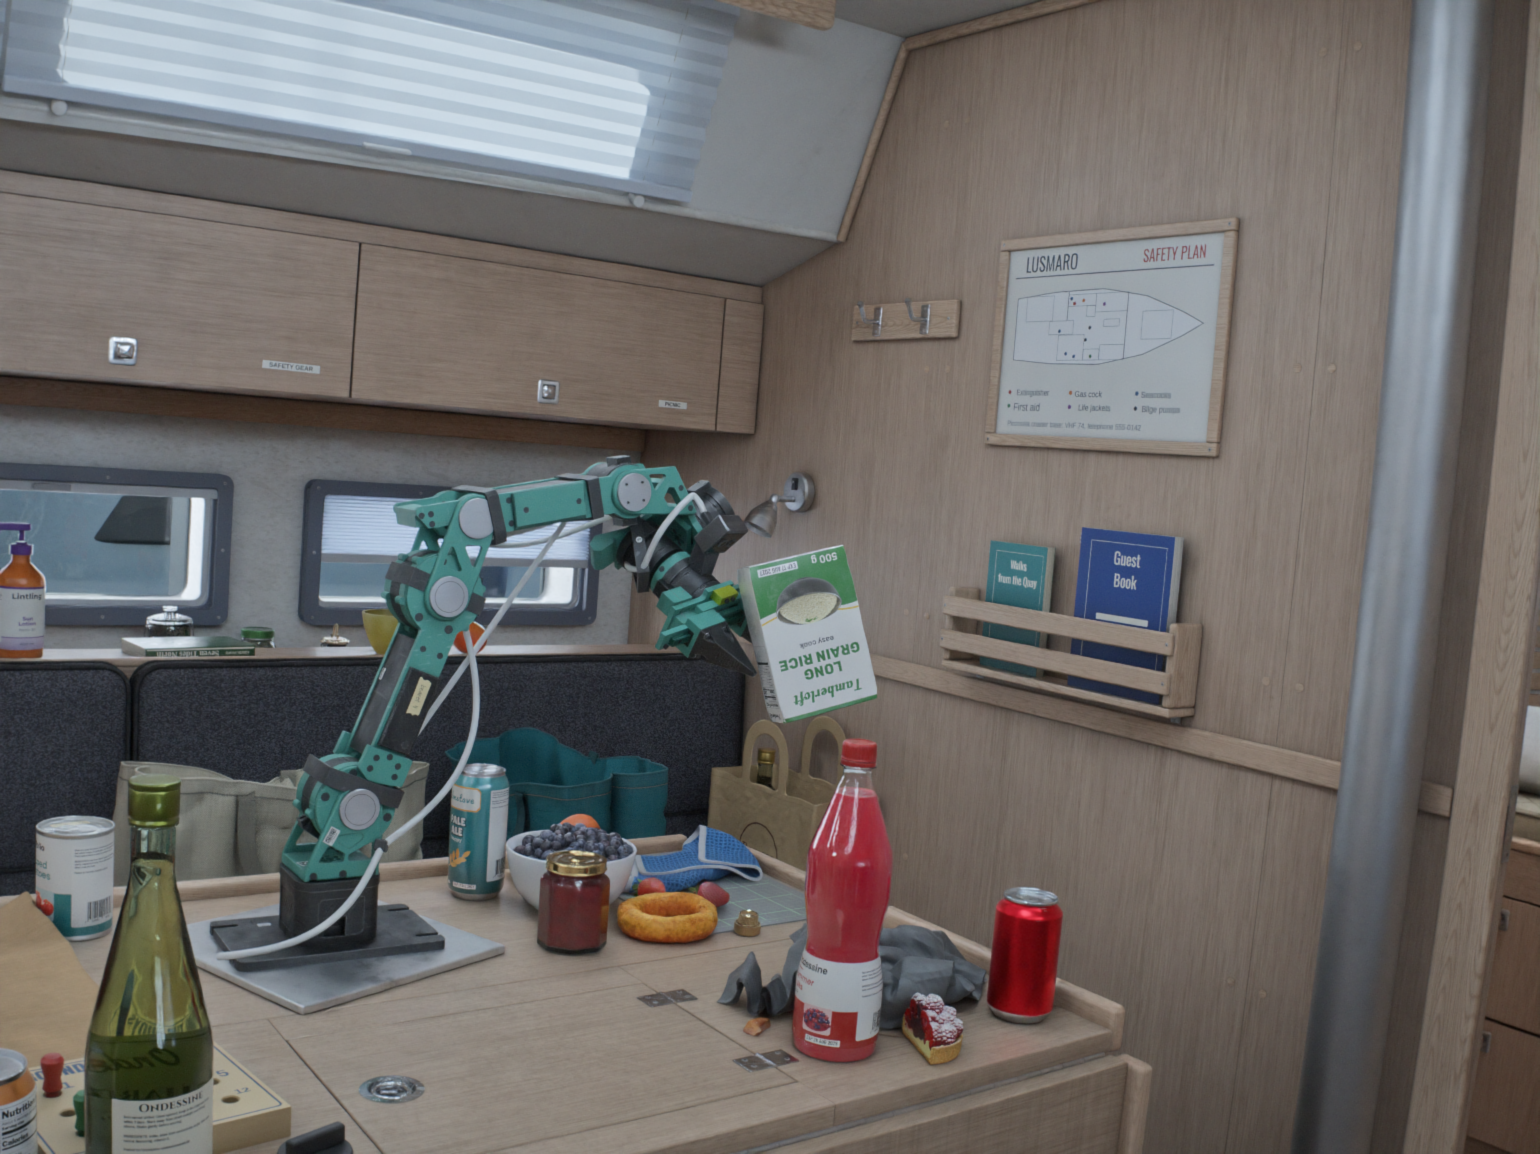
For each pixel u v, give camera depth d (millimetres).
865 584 2472
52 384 2356
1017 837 2175
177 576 2772
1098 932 2043
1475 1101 2648
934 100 2348
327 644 2538
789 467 2651
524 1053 1237
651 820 2060
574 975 1437
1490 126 1589
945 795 2304
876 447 2455
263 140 1972
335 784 1400
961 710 2278
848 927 1262
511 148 2137
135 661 2130
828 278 2567
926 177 2362
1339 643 1744
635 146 2233
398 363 2306
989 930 2219
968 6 2203
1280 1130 1790
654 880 1675
